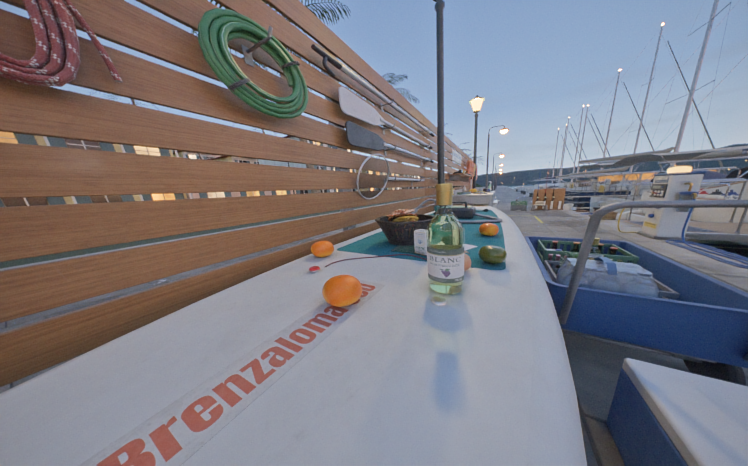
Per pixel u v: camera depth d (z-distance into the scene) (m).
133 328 0.464
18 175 0.344
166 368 0.278
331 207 0.994
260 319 0.378
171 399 0.234
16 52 0.337
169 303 0.513
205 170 0.561
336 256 0.730
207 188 0.567
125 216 0.445
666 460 0.449
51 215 0.371
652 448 0.488
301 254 0.855
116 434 0.202
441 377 0.245
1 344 0.339
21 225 0.348
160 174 0.487
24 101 0.345
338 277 0.414
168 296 0.511
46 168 0.365
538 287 0.457
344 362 0.274
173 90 0.499
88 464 0.179
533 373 0.245
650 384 0.526
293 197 0.807
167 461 0.179
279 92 0.733
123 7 0.428
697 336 0.678
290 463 0.173
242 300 0.451
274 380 0.252
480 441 0.182
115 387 0.253
